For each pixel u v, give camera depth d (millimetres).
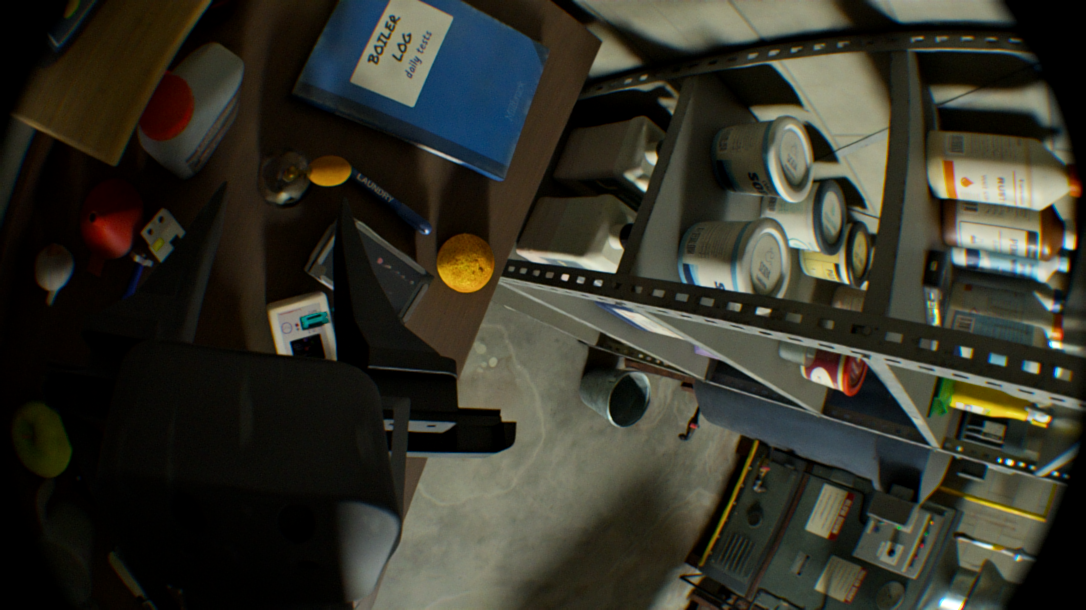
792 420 1479
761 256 662
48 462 314
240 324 522
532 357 1860
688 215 747
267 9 468
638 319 1144
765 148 665
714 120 757
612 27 749
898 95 435
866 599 1759
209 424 56
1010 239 436
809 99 697
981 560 1759
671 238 732
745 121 804
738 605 2997
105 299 419
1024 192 352
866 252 903
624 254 716
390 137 590
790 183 688
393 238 614
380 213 600
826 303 1063
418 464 674
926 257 488
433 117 599
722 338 836
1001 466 692
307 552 66
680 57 757
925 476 1058
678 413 2369
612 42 792
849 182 867
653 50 769
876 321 402
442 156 628
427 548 1729
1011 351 277
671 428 2359
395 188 605
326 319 556
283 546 63
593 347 2010
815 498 2248
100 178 394
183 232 446
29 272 347
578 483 2082
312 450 62
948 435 1035
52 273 334
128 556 101
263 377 67
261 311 535
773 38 603
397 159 600
